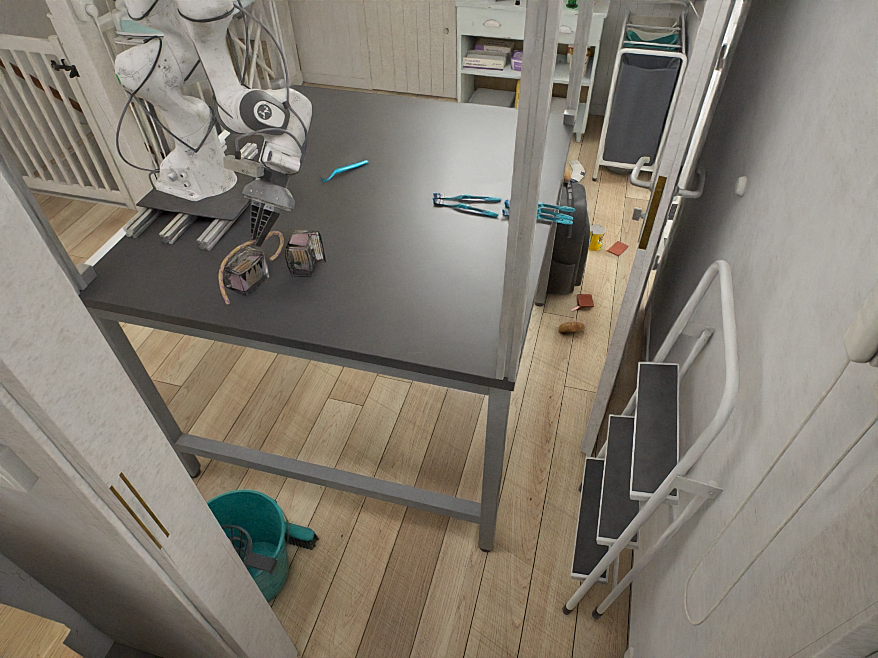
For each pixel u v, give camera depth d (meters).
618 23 3.438
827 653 0.559
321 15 3.879
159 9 1.315
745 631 0.744
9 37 2.535
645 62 3.046
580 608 1.733
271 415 2.226
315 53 4.075
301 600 1.759
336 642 1.678
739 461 1.041
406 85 4.042
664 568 1.427
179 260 1.510
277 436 2.160
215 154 1.600
